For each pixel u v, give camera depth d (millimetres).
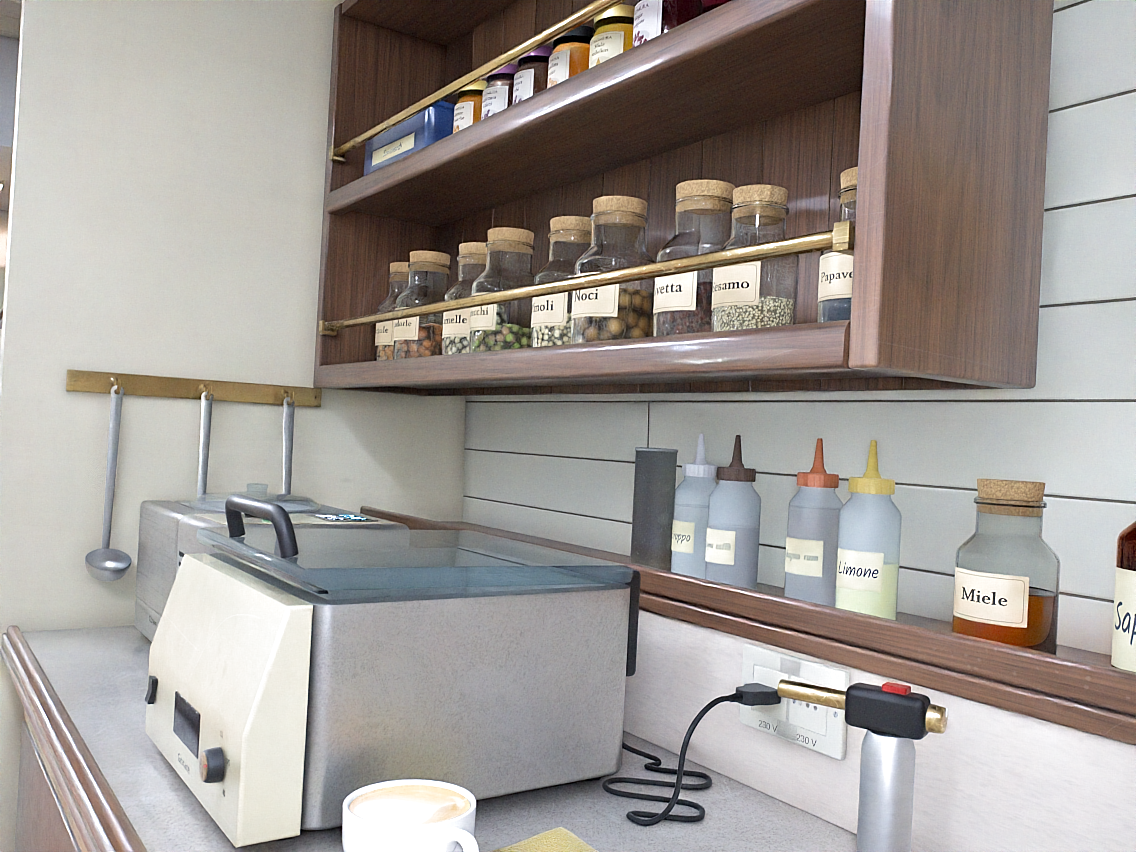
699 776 1024
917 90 790
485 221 1739
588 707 960
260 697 776
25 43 1522
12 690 1529
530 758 922
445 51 1900
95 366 1587
